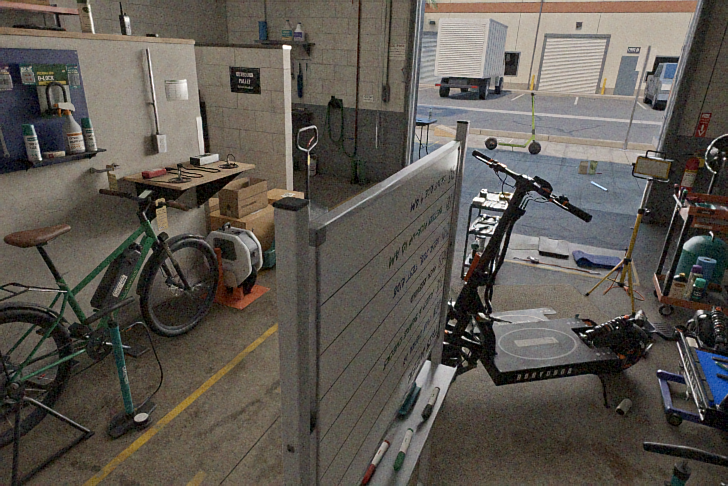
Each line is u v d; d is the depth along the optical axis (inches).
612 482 85.59
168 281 118.00
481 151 385.85
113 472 83.58
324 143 286.83
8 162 93.26
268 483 82.51
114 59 110.76
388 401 42.21
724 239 208.71
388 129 267.32
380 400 39.71
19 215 97.77
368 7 249.57
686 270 158.24
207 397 102.15
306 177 158.38
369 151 276.53
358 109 270.66
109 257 98.71
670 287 137.76
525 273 167.72
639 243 200.23
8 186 94.84
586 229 214.52
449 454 90.00
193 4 260.52
